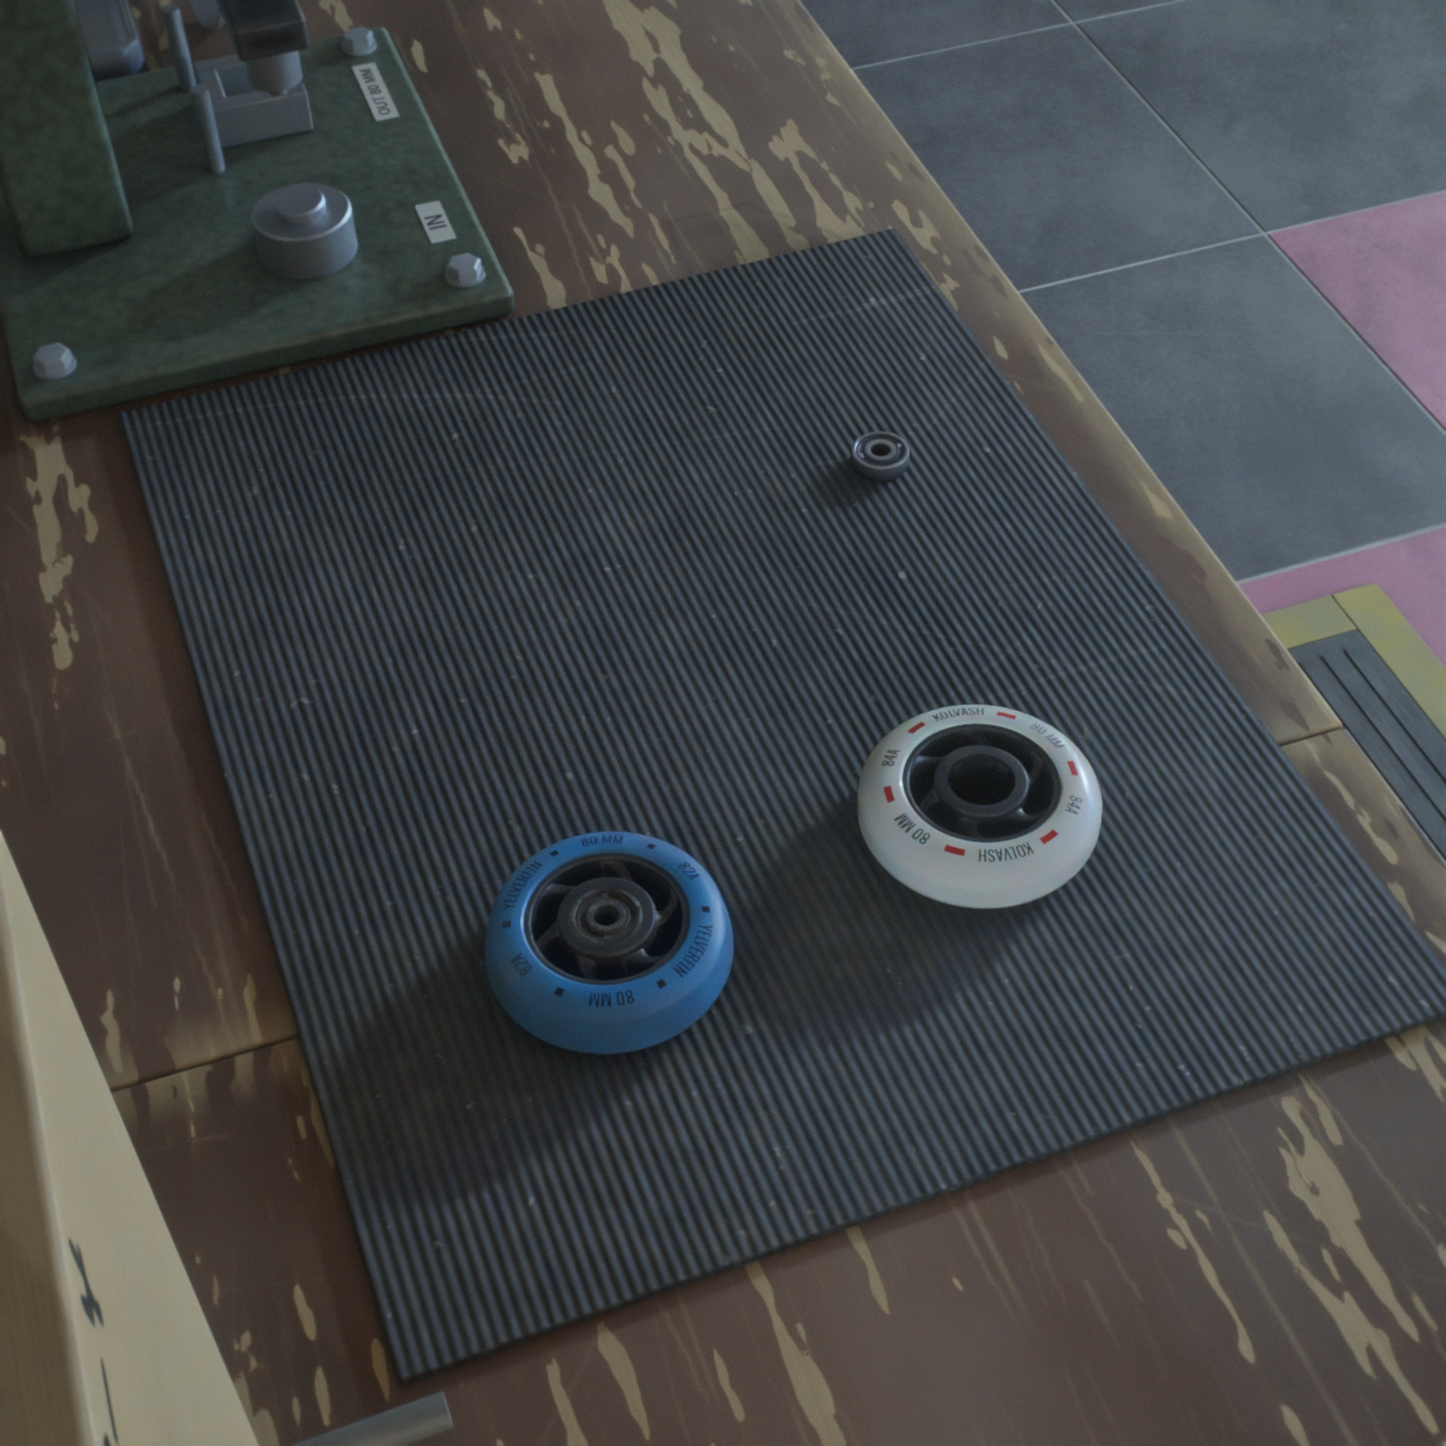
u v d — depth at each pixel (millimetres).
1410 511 2141
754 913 685
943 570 791
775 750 732
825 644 766
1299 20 2777
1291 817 709
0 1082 293
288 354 878
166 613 787
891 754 699
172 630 781
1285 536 2119
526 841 707
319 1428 576
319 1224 617
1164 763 725
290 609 782
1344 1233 610
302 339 876
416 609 781
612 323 894
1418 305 2367
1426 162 2554
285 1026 664
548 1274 601
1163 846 701
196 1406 385
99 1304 296
